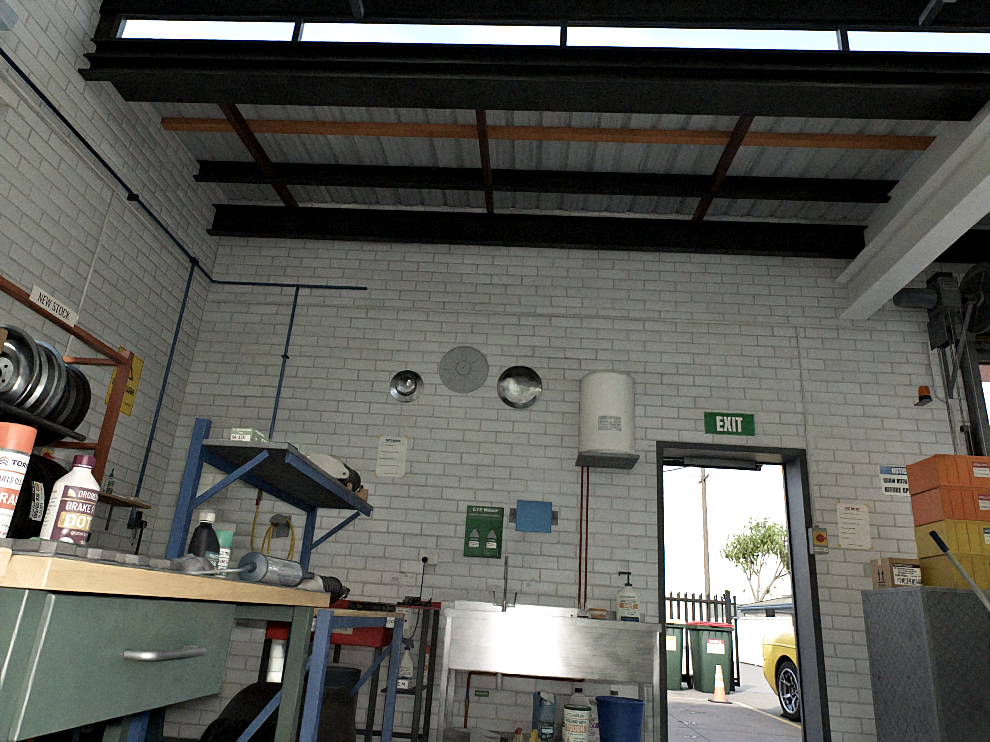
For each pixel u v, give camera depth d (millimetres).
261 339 5312
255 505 4871
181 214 5022
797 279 5282
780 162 4799
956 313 4880
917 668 3498
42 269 3651
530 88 3734
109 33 3968
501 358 5169
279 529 4801
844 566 4556
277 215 5498
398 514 4805
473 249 5499
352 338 5284
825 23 3755
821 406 4933
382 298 5389
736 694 10513
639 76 3744
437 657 4477
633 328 5204
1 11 870
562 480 4835
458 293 5372
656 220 5244
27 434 1212
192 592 1024
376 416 5057
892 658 3739
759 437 4877
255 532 4806
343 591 2784
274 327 5345
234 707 1920
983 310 4789
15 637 712
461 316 5302
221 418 5106
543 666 3872
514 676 4392
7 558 656
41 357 2980
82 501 1365
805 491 4731
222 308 5419
